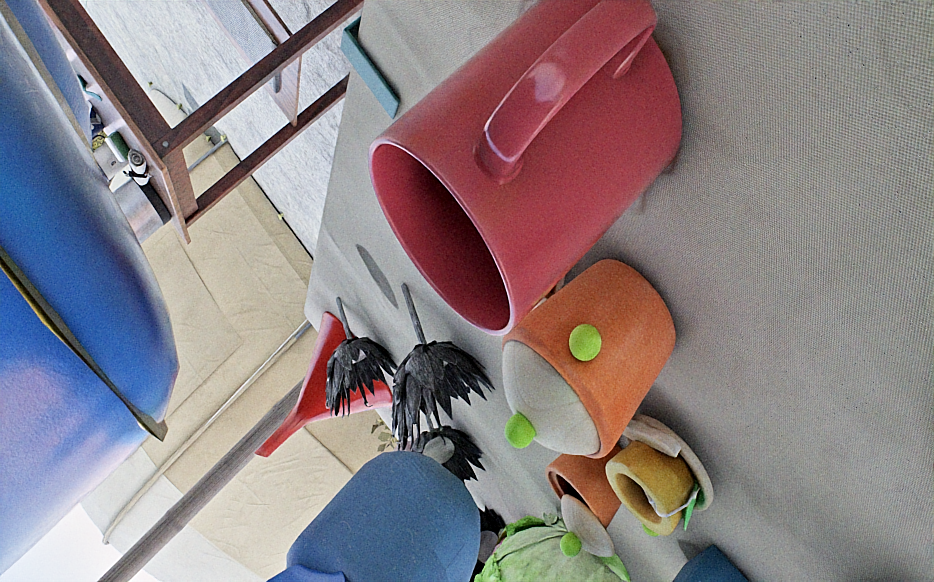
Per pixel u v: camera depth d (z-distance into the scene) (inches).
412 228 12.61
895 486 12.67
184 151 192.70
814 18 8.78
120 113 68.91
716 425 16.31
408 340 32.90
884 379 11.41
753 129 10.56
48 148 4.09
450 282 12.62
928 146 8.58
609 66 10.52
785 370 13.27
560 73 8.73
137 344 4.59
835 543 15.27
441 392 28.45
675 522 17.51
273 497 175.21
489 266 12.72
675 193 12.78
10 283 3.84
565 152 10.26
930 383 10.69
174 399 173.48
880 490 13.07
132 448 5.12
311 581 3.54
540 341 14.07
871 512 13.65
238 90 73.13
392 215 12.39
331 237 32.90
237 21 85.88
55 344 4.09
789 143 10.20
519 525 28.50
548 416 14.17
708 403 16.04
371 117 21.37
